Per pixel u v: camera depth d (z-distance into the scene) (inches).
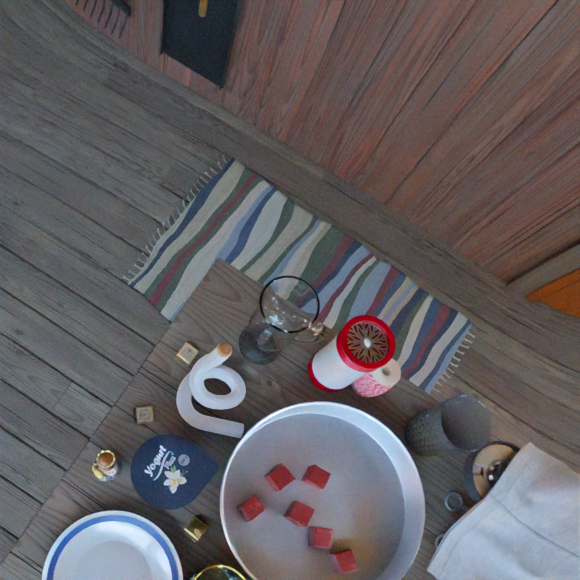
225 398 27.25
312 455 27.68
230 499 27.15
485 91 48.14
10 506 55.55
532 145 49.70
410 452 28.00
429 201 58.67
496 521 25.98
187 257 60.79
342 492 27.40
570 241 54.91
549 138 49.02
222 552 26.79
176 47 59.22
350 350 23.71
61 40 65.74
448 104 49.78
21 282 59.85
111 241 61.06
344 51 50.81
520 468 25.85
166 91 64.99
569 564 25.30
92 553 26.34
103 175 62.53
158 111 64.42
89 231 61.19
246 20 53.88
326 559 26.78
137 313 59.66
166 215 61.86
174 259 60.66
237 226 61.68
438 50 47.58
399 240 62.42
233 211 61.98
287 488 27.34
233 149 63.78
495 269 61.42
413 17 47.00
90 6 64.43
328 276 60.94
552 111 47.78
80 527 26.03
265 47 54.70
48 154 62.83
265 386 28.36
